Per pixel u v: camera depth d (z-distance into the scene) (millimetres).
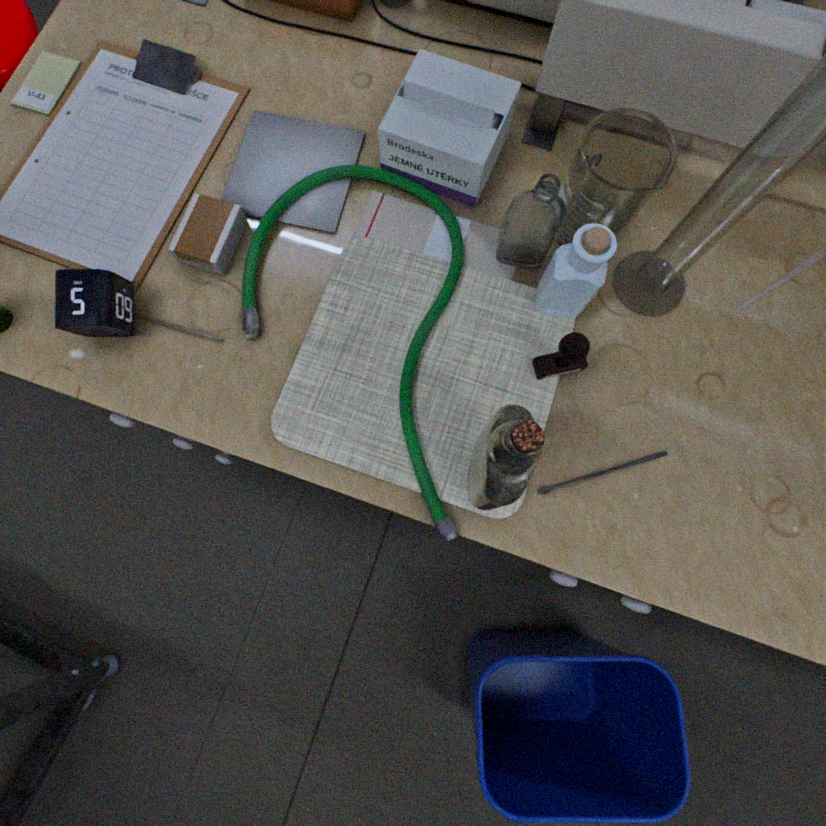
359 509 1320
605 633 1241
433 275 585
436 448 536
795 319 569
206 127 637
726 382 552
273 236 602
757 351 561
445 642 1240
